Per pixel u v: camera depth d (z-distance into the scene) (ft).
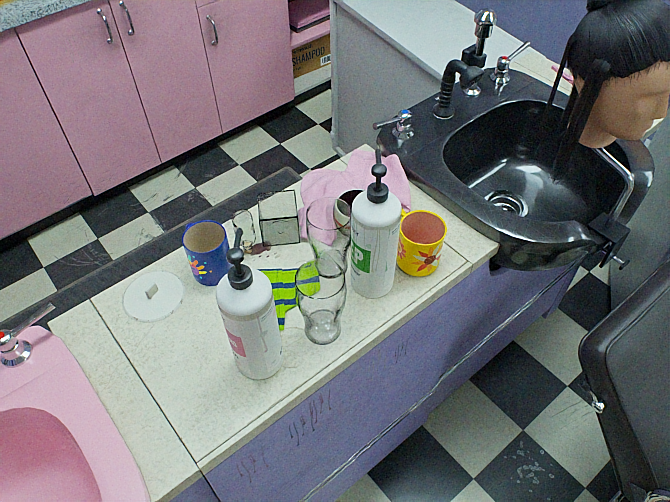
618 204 3.659
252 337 2.698
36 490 3.142
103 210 7.860
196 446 2.817
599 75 3.011
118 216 7.779
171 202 7.940
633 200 3.880
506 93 4.540
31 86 6.162
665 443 3.716
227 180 8.217
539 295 5.573
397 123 4.145
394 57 6.212
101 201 7.977
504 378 6.102
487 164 4.767
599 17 2.990
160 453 2.796
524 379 6.090
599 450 5.568
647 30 2.824
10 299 6.885
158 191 8.090
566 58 3.219
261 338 2.732
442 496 5.315
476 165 4.695
